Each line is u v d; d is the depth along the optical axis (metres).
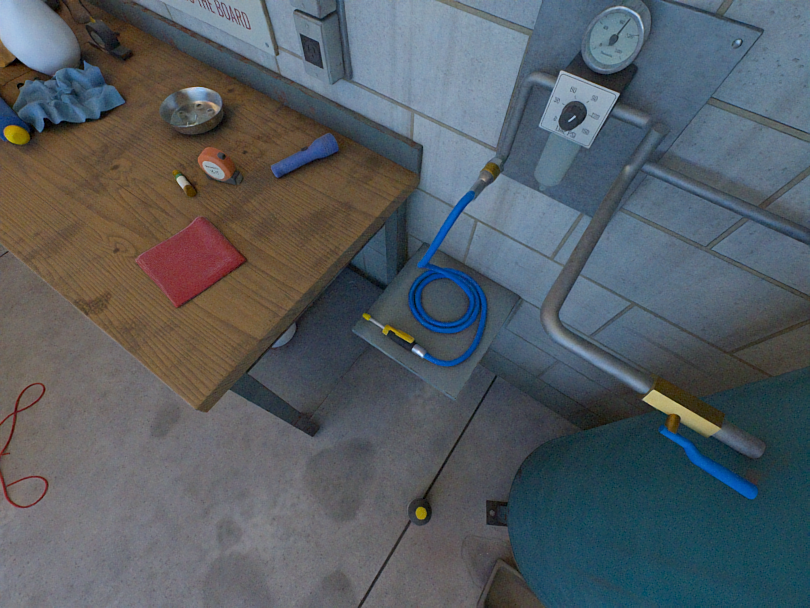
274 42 0.824
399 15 0.615
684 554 0.406
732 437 0.364
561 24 0.483
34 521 1.269
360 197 0.819
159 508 1.296
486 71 0.600
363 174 0.851
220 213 0.788
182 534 1.263
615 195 0.504
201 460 1.370
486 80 0.612
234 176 0.812
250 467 1.364
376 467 1.376
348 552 1.253
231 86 0.984
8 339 1.562
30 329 1.585
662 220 0.616
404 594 1.205
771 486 0.333
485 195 0.809
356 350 1.372
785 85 0.413
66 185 0.812
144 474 1.344
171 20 1.002
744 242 0.566
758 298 0.620
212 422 1.432
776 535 0.314
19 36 0.879
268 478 1.349
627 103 0.507
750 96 0.437
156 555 1.234
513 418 1.471
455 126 0.718
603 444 0.695
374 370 1.544
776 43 0.394
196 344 0.653
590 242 0.467
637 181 0.579
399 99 0.748
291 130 0.912
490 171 0.598
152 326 0.666
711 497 0.391
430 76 0.667
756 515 0.336
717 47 0.414
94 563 1.220
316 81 0.850
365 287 1.495
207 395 0.614
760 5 0.381
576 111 0.455
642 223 0.641
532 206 0.755
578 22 0.471
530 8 0.500
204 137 0.893
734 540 0.351
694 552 0.393
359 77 0.766
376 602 1.194
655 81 0.470
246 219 0.783
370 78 0.751
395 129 0.818
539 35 0.507
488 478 1.369
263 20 0.784
